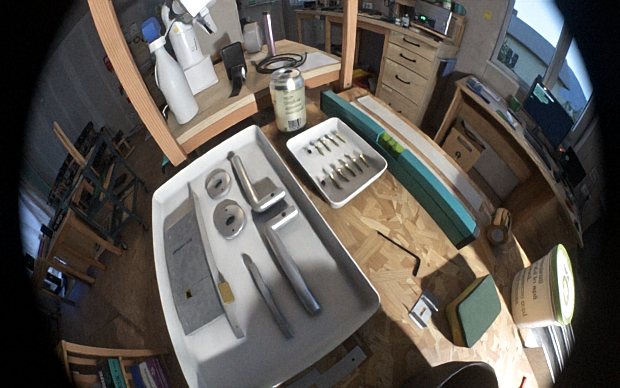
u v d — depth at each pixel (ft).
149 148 5.679
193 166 0.950
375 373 0.455
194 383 0.364
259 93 1.155
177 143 0.931
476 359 0.363
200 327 0.507
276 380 0.418
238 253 0.734
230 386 0.419
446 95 4.142
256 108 1.238
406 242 0.733
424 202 0.792
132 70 0.441
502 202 3.385
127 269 2.887
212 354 0.487
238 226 0.773
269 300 0.603
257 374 0.463
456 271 0.623
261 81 1.228
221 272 0.685
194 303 0.557
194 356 0.466
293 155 0.936
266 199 0.809
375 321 0.571
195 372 0.412
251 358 0.498
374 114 1.247
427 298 0.584
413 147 1.054
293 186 0.873
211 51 3.828
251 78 1.290
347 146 1.051
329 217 0.823
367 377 0.450
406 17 2.715
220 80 1.378
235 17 3.515
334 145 1.058
